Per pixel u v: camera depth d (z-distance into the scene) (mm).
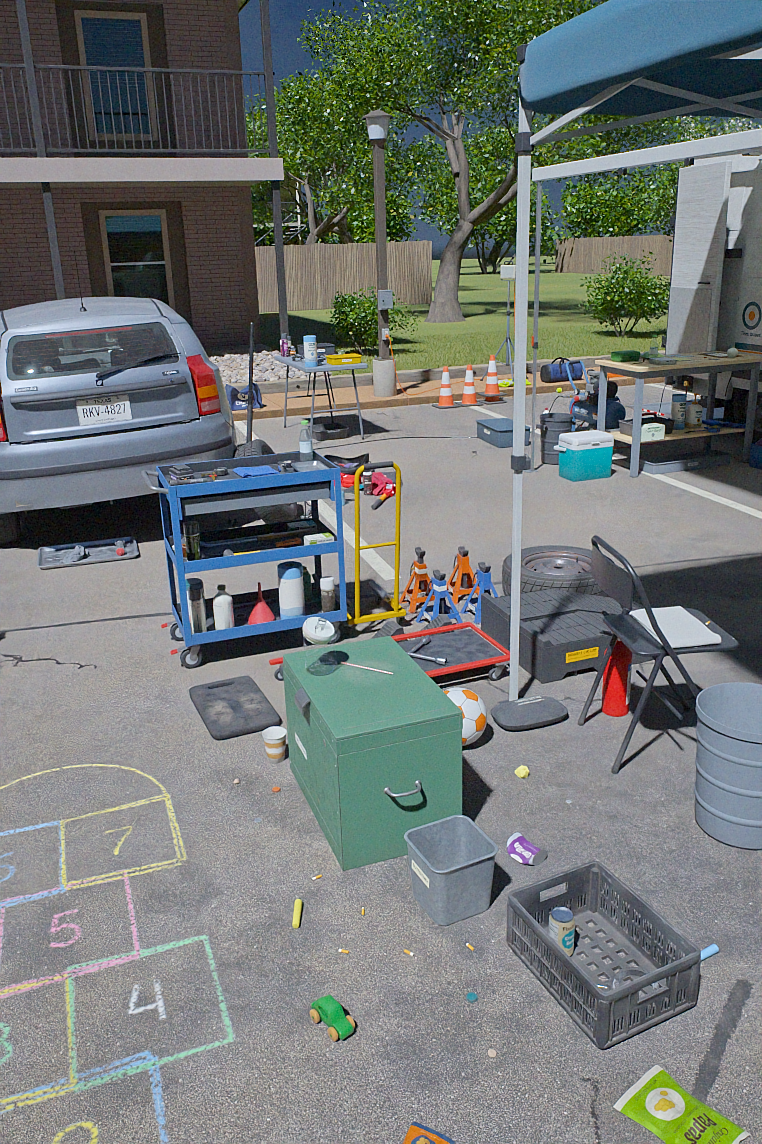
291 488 4048
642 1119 1956
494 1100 2017
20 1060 2154
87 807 3134
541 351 14836
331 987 2339
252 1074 2099
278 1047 2168
